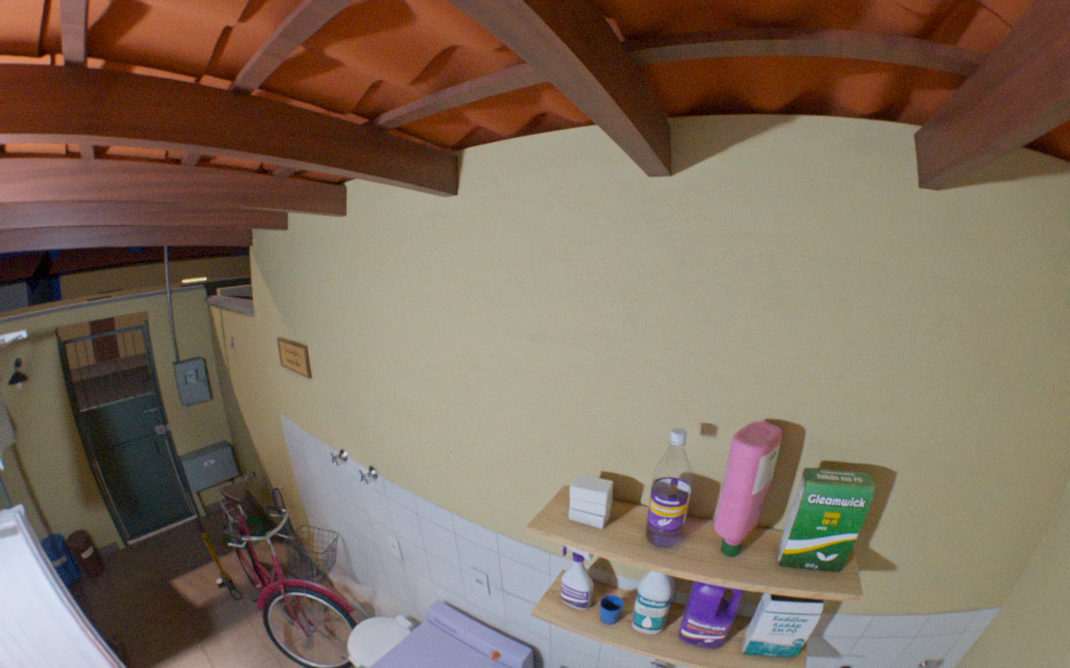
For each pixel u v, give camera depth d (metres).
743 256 0.698
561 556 1.032
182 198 0.736
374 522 1.551
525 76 0.548
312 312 1.509
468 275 1.033
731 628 0.735
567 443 0.959
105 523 1.518
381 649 1.291
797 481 0.689
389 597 1.695
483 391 1.068
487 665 1.082
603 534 0.774
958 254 0.465
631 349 0.842
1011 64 0.150
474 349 1.060
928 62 0.271
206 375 2.698
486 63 0.606
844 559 0.527
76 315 1.497
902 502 0.561
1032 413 0.370
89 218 0.696
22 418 0.927
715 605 0.665
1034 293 0.361
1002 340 0.420
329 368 1.497
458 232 1.029
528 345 0.971
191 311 2.546
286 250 1.586
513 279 0.964
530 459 1.025
